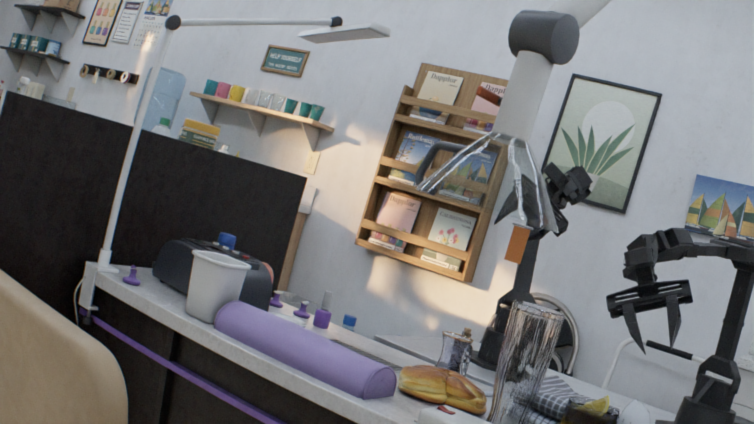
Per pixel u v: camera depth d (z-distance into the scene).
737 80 3.343
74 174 1.198
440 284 3.601
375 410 1.077
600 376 3.418
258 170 1.766
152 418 1.207
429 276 3.615
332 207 3.756
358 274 3.703
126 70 4.226
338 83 3.789
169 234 1.520
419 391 1.216
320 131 3.793
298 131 3.832
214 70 4.013
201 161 1.557
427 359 1.725
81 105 4.335
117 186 1.248
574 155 3.480
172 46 4.123
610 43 3.474
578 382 2.064
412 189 3.552
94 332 1.255
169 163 1.458
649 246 1.453
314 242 3.772
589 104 3.476
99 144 1.241
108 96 4.258
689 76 3.389
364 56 3.762
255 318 1.179
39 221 1.138
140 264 1.452
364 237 3.660
